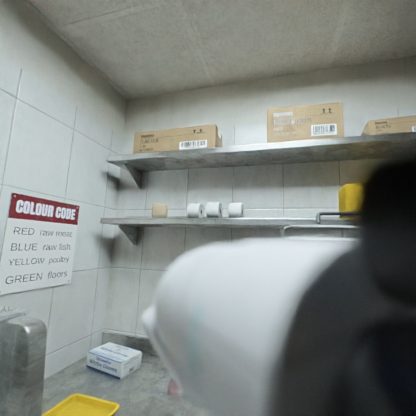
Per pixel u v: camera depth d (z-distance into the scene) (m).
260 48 1.082
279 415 0.070
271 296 0.083
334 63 1.156
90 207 1.207
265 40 1.039
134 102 1.482
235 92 1.306
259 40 1.040
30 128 0.922
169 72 1.254
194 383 0.111
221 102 1.320
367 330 0.081
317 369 0.080
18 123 0.880
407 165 0.065
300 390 0.075
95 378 0.982
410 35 0.991
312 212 1.101
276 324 0.074
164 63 1.192
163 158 1.147
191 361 0.110
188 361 0.114
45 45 0.989
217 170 1.259
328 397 0.081
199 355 0.103
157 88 1.390
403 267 0.061
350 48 1.066
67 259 1.069
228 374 0.084
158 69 1.235
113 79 1.327
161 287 0.184
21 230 0.882
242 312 0.089
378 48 1.061
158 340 0.191
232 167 1.239
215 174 1.258
